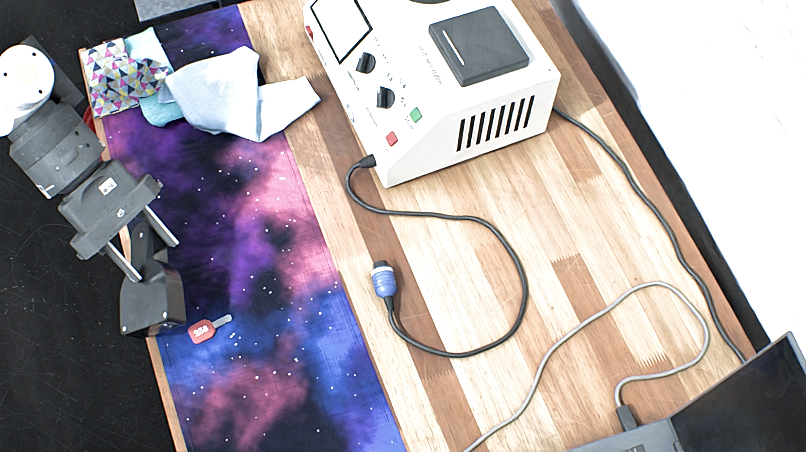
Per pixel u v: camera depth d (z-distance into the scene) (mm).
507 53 1101
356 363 1058
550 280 1119
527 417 1031
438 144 1129
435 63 1113
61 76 981
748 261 1153
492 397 1042
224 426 1015
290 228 1145
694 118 1185
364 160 1157
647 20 1223
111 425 1856
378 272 1095
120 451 1828
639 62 1278
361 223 1153
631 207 1175
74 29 2398
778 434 857
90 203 975
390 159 1124
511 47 1106
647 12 1215
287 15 1325
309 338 1072
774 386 860
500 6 1165
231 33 1305
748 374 892
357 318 1088
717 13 990
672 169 1309
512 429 1023
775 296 1116
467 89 1094
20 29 2398
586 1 1376
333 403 1033
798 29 810
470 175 1193
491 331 1083
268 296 1098
